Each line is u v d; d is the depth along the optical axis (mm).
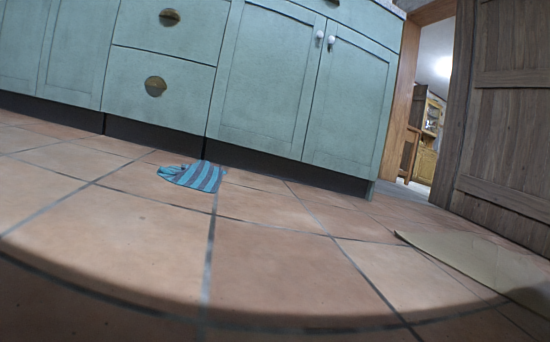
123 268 262
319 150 1105
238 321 251
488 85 1485
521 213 1132
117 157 700
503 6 1313
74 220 305
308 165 1160
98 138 860
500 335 277
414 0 2663
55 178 401
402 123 3040
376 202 1248
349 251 528
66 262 222
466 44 1714
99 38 827
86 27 803
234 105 999
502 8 1325
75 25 787
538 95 1065
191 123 965
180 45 906
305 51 1024
